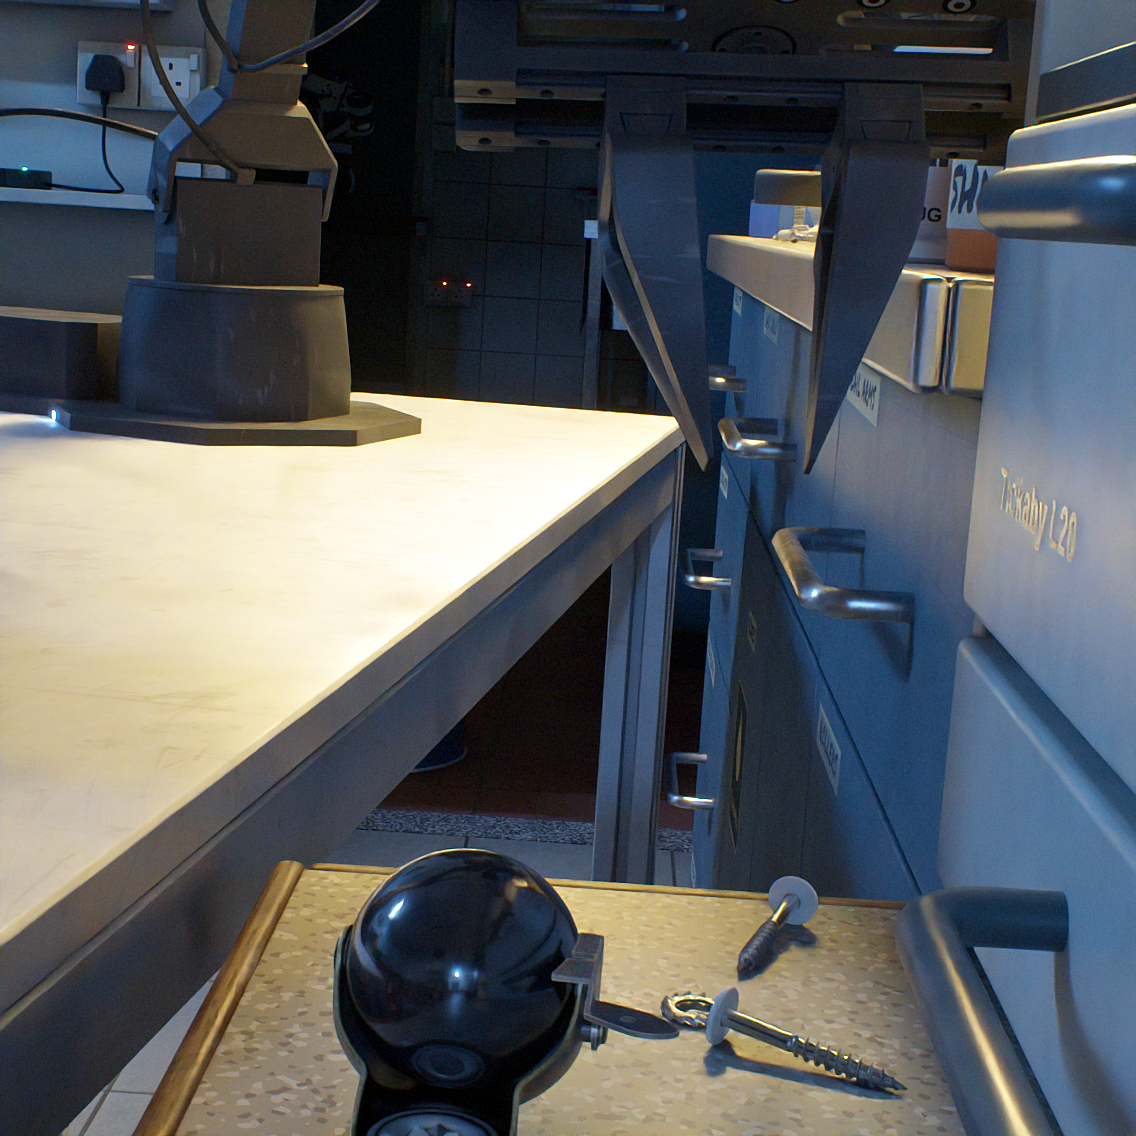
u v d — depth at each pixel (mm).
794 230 1134
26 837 402
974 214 566
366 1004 316
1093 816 307
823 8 478
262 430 1051
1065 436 341
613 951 432
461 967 309
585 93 476
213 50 2690
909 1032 398
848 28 487
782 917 444
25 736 475
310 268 1138
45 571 677
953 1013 271
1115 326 312
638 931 446
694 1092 365
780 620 1062
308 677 550
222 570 698
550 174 7016
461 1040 310
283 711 512
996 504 397
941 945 294
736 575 1419
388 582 695
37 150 2718
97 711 501
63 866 386
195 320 1076
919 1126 357
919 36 490
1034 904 318
